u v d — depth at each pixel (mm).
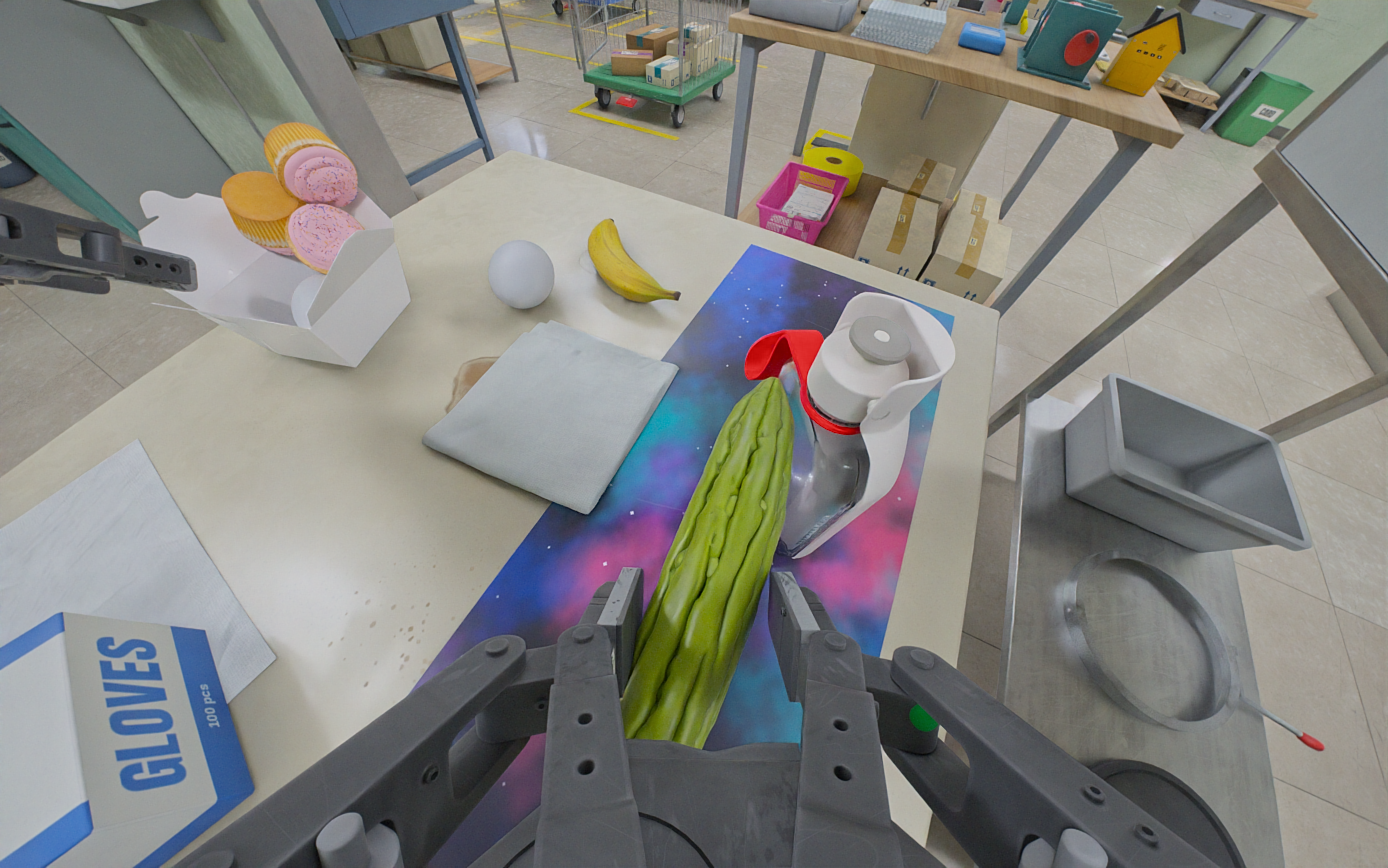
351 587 263
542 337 392
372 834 52
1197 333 1659
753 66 998
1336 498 1234
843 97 2868
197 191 1464
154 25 1022
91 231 167
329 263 327
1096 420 863
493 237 481
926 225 1279
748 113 1096
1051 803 53
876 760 55
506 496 306
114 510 276
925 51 843
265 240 325
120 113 1204
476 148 1695
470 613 260
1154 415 868
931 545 305
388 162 1181
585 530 295
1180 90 3178
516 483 304
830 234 1460
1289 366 1592
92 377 1197
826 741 59
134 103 1222
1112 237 2050
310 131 304
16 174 1791
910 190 1401
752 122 2501
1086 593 761
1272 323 1754
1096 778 56
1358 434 1404
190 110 1308
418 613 258
